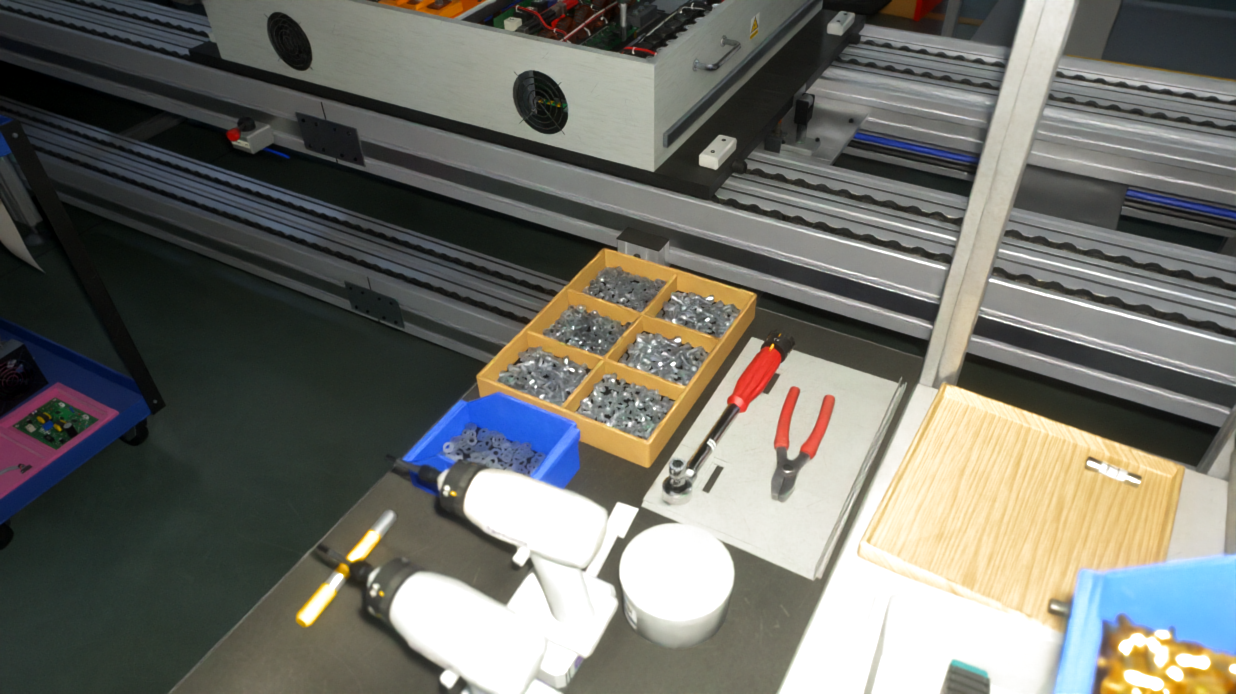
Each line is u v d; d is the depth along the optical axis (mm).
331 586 847
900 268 1298
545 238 2657
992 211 891
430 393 2156
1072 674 433
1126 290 1243
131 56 1946
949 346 1023
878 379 1062
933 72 1797
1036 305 1227
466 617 609
